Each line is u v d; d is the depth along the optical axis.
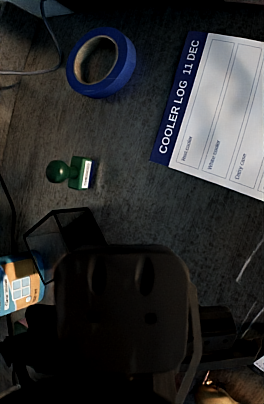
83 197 0.424
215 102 0.319
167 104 0.350
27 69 0.485
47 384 0.062
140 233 0.379
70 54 0.398
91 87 0.380
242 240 0.314
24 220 0.496
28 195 0.487
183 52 0.334
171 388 0.126
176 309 0.091
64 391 0.061
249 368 0.308
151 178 0.368
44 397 0.058
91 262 0.092
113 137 0.394
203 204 0.336
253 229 0.307
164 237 0.363
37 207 0.476
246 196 0.310
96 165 0.410
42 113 0.464
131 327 0.091
